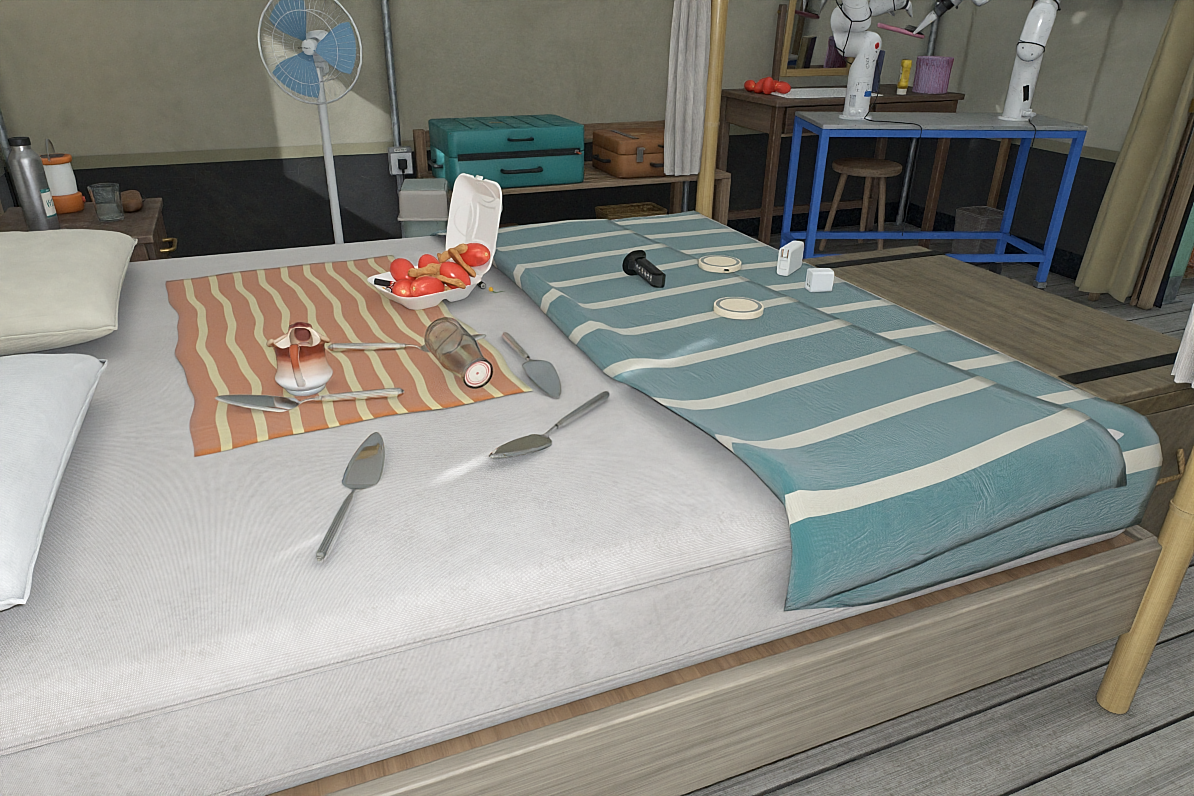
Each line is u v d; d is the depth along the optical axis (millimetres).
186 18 2990
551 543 959
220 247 3369
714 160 2462
